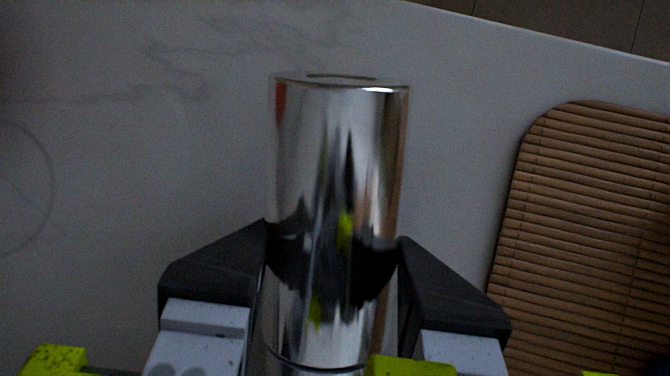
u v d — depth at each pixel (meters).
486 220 0.243
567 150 0.238
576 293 0.236
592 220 0.236
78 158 0.256
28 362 0.146
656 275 0.234
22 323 0.255
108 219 0.254
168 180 0.253
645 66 0.241
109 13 0.257
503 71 0.244
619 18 1.124
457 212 0.244
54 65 0.258
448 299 0.166
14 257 0.256
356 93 0.168
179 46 0.254
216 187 0.251
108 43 0.256
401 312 0.186
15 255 0.256
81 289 0.253
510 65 0.244
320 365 0.194
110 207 0.254
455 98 0.245
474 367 0.147
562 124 0.238
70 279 0.254
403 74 0.247
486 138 0.244
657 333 0.233
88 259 0.254
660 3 1.120
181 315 0.147
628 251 0.235
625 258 0.235
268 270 0.197
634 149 0.236
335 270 0.184
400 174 0.187
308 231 0.181
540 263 0.237
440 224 0.244
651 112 0.236
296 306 0.190
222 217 0.250
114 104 0.255
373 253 0.187
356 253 0.183
